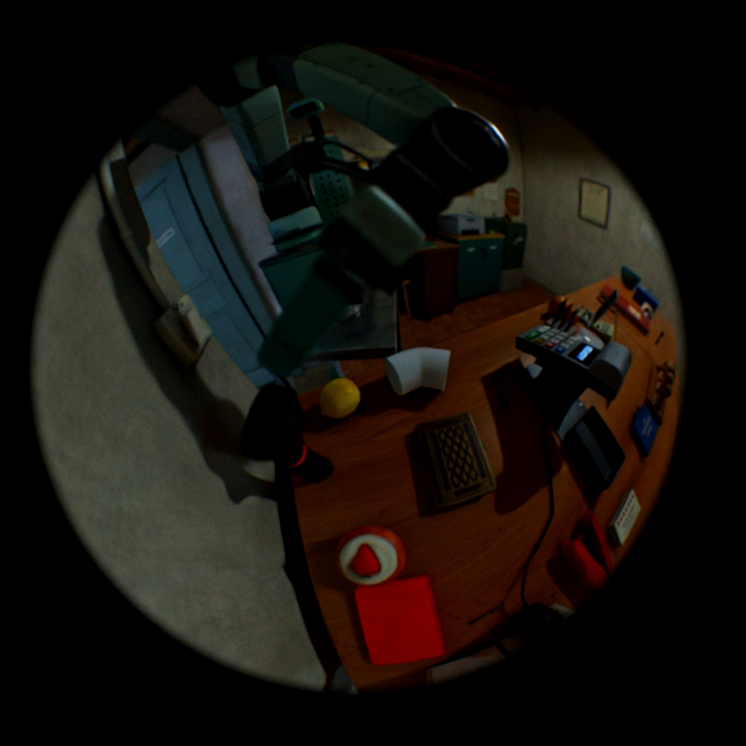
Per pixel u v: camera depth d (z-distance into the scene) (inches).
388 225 3.46
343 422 12.27
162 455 4.47
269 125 4.71
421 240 3.74
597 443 5.33
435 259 55.49
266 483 10.81
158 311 6.02
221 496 6.57
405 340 69.48
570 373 6.32
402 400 12.41
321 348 19.18
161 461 4.29
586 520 2.93
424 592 4.22
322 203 17.31
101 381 2.52
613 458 3.95
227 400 10.56
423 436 9.67
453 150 2.53
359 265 5.90
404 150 2.78
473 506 6.96
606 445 4.80
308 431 12.31
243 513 7.28
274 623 3.00
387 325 19.37
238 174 24.06
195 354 7.44
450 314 74.56
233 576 3.88
